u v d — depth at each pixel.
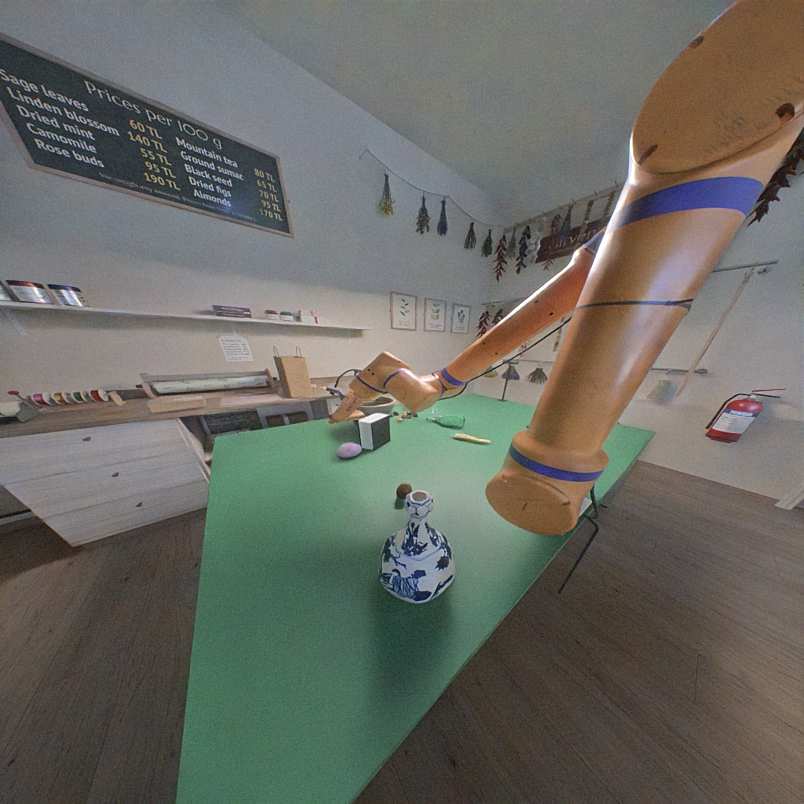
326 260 1.652
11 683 0.701
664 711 0.674
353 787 0.233
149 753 0.588
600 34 1.088
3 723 0.628
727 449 1.691
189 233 1.232
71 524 1.036
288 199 1.412
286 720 0.274
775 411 1.492
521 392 2.810
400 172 1.720
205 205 1.223
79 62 0.905
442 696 0.694
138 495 1.139
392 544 0.393
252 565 0.462
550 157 1.795
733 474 1.703
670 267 0.232
